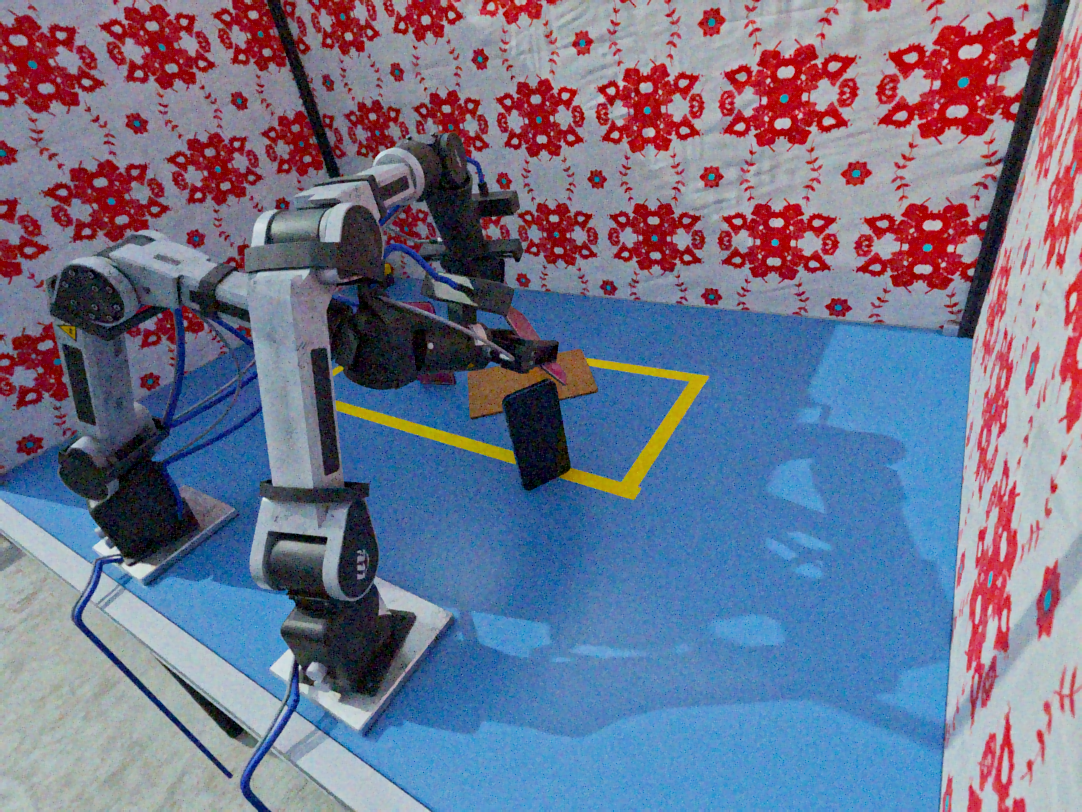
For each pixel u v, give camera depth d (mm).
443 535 713
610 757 473
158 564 734
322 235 484
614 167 1048
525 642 573
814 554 604
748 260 1014
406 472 830
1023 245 587
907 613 535
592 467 774
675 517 677
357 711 528
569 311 1190
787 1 790
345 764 506
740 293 1055
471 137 1173
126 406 684
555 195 1144
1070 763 212
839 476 690
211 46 1158
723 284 1062
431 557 686
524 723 507
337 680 535
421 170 627
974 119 756
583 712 507
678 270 1094
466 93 1124
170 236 1157
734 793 439
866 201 871
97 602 718
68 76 985
